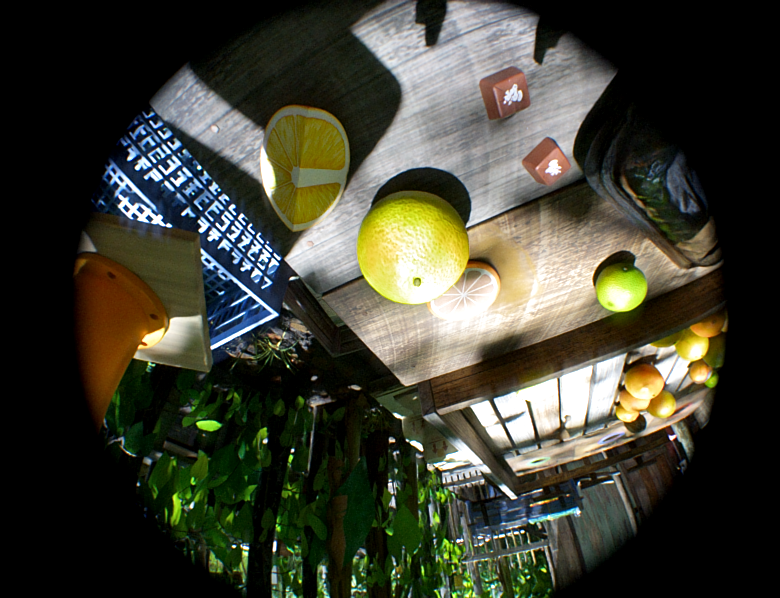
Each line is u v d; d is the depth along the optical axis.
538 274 0.296
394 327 0.334
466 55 0.159
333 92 0.169
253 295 0.512
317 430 1.786
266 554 1.098
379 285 0.196
